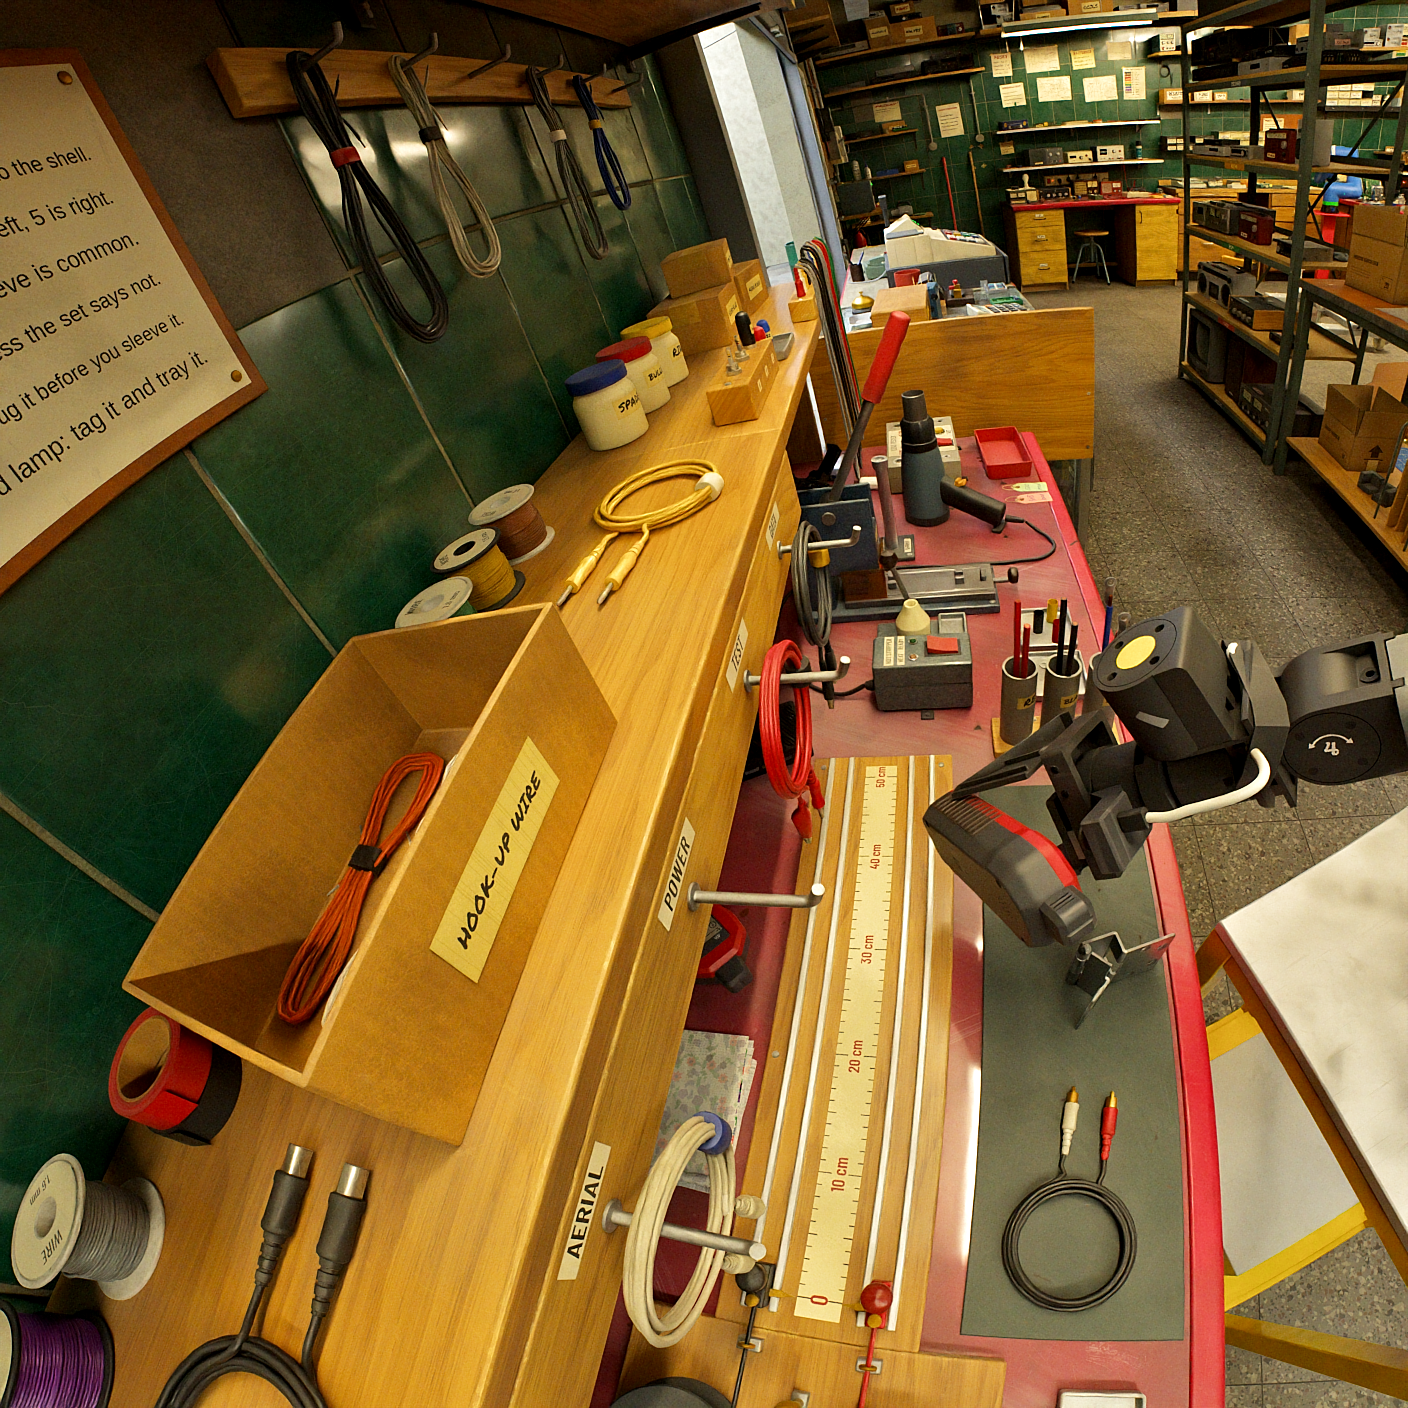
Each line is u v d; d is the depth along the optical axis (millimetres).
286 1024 238
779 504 498
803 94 2361
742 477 469
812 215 2843
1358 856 439
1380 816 1179
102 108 181
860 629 893
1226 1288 623
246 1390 134
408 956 180
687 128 987
